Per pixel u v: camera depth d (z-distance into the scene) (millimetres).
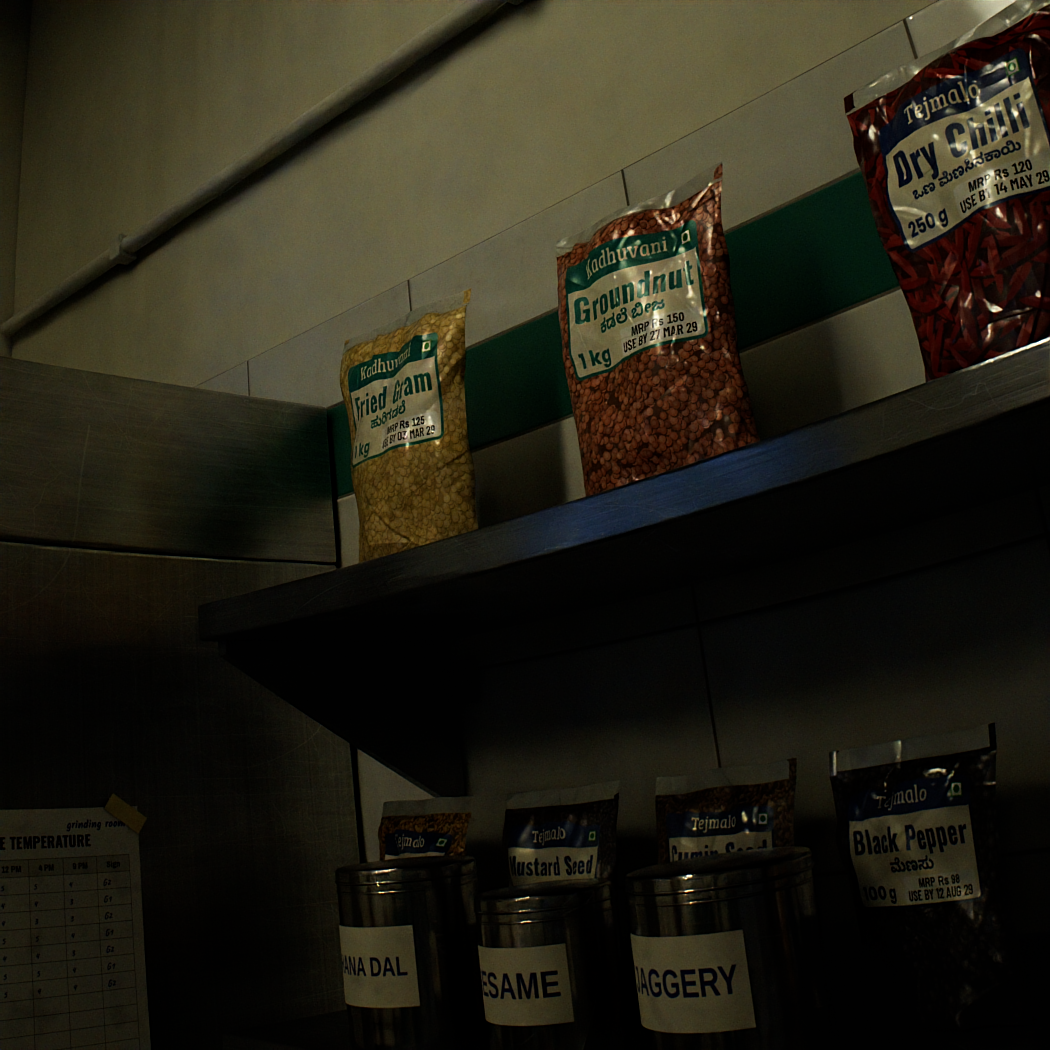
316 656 1062
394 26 1513
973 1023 608
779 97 1064
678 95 1156
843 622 884
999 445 640
